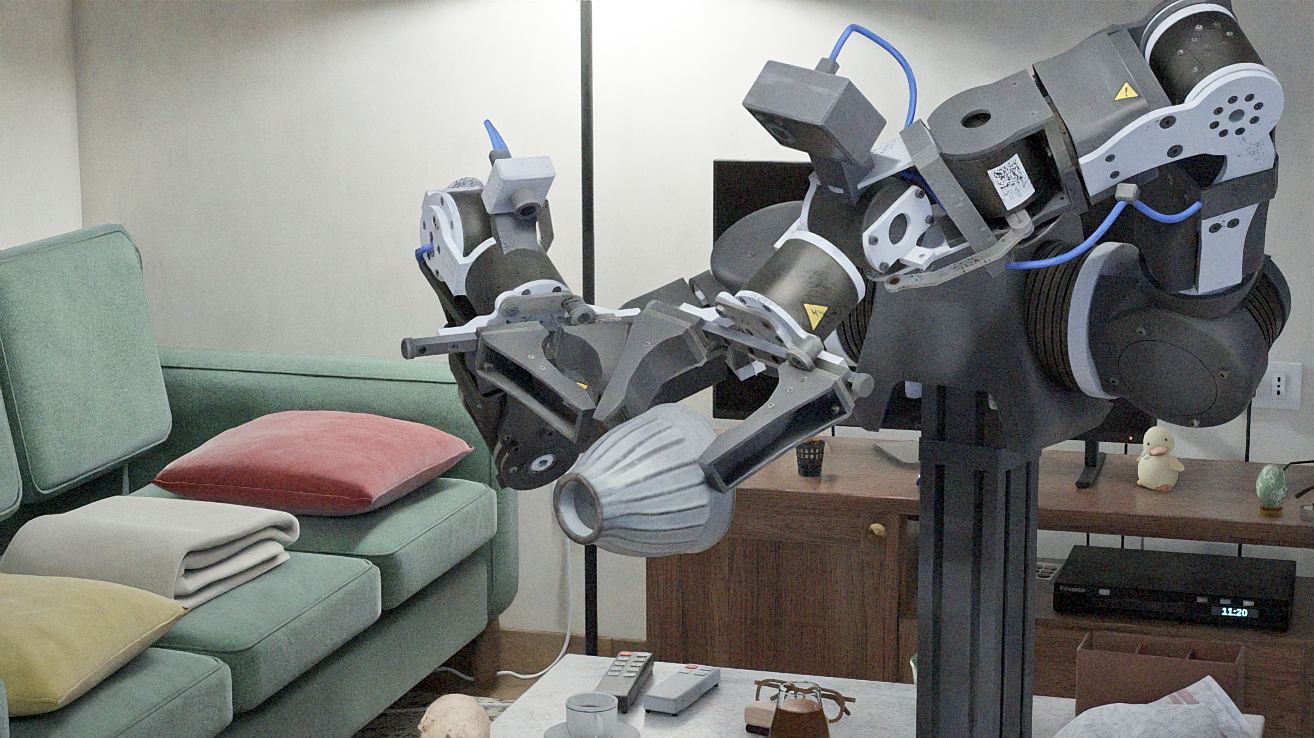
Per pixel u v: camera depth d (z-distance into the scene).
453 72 4.541
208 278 4.758
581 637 4.663
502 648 4.713
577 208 4.521
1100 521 3.884
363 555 3.982
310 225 4.677
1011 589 1.744
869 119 1.426
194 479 4.116
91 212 4.803
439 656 4.268
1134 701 3.013
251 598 3.666
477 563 4.438
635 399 1.469
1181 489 4.013
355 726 3.935
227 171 4.705
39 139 4.648
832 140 1.414
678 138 4.443
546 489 4.640
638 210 4.489
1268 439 4.245
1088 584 3.976
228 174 4.706
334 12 4.585
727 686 3.208
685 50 4.410
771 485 4.047
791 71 1.436
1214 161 1.505
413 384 4.486
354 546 4.002
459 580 4.348
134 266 4.481
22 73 4.580
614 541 1.397
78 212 4.798
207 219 4.736
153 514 3.817
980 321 1.669
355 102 4.606
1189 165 1.525
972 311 1.671
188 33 4.676
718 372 1.793
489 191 1.537
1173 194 1.532
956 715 1.758
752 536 4.067
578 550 4.644
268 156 4.676
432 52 4.545
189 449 4.620
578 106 4.485
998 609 1.731
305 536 4.042
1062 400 1.677
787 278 1.447
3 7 4.507
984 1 4.245
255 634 3.552
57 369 4.199
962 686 1.752
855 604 4.047
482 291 1.541
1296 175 4.152
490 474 4.480
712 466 1.388
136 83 4.726
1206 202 1.498
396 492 4.123
